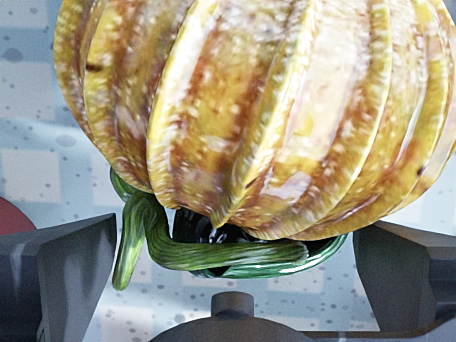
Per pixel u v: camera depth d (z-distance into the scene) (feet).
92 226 0.882
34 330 0.733
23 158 1.234
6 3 1.129
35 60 1.163
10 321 0.745
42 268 0.750
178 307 1.337
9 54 1.162
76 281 0.844
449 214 1.229
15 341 0.731
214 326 0.648
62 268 0.802
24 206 1.272
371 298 0.908
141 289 1.326
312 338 0.702
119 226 1.276
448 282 0.727
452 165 1.193
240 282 1.308
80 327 0.865
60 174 1.242
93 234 0.887
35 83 1.179
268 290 1.311
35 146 1.224
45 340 0.763
